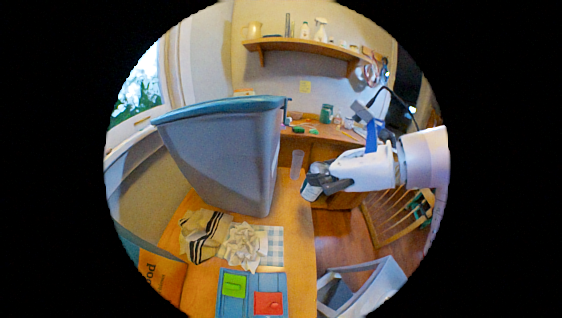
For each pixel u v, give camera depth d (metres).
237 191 0.316
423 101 0.423
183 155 0.282
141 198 0.181
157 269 0.081
